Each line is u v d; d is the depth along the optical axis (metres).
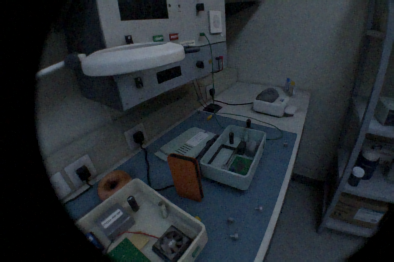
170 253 0.293
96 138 0.544
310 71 1.121
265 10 1.102
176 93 0.901
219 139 0.586
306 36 1.049
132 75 0.412
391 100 0.729
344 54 0.983
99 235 0.323
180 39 0.533
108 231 0.310
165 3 0.453
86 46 0.383
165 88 0.515
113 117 0.659
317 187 1.446
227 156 0.570
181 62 0.555
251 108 0.955
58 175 0.404
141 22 0.404
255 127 0.776
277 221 0.395
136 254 0.294
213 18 0.650
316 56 1.067
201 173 0.545
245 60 1.314
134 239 0.323
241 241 0.355
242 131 0.644
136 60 0.237
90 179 0.507
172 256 0.282
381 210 0.849
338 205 0.996
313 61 1.087
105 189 0.442
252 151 0.543
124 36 0.374
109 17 0.334
